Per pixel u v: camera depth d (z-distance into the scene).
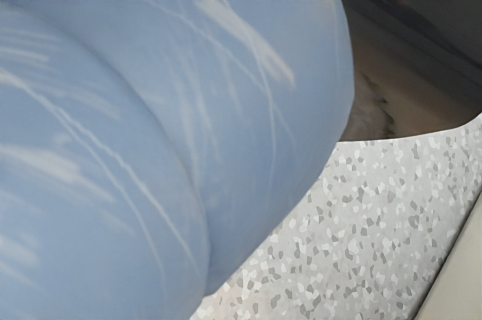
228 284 0.263
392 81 0.147
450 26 0.144
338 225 0.285
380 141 0.298
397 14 0.140
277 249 0.272
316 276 0.278
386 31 0.140
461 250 0.299
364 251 0.289
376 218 0.293
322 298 0.278
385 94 0.151
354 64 0.145
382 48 0.142
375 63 0.144
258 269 0.268
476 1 0.148
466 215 0.314
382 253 0.292
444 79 0.147
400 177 0.300
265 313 0.268
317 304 0.277
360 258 0.288
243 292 0.265
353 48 0.142
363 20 0.139
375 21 0.139
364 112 0.160
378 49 0.142
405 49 0.142
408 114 0.156
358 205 0.290
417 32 0.142
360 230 0.289
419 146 0.306
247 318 0.264
